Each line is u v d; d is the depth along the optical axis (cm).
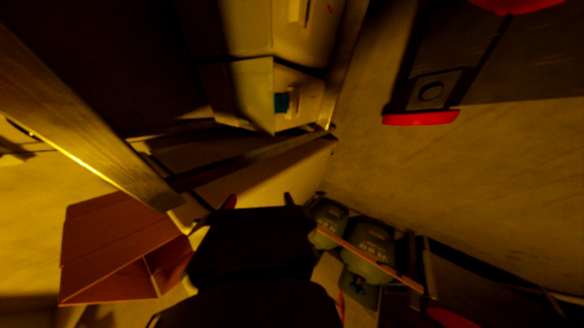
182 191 23.1
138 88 44.2
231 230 10.1
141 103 46.5
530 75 27.8
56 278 54.7
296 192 64.2
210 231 9.9
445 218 69.1
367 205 94.9
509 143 43.6
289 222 11.3
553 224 48.4
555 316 51.2
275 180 38.6
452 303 52.7
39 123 9.7
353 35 39.9
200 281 7.4
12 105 8.7
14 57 8.0
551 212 47.0
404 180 69.8
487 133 45.0
